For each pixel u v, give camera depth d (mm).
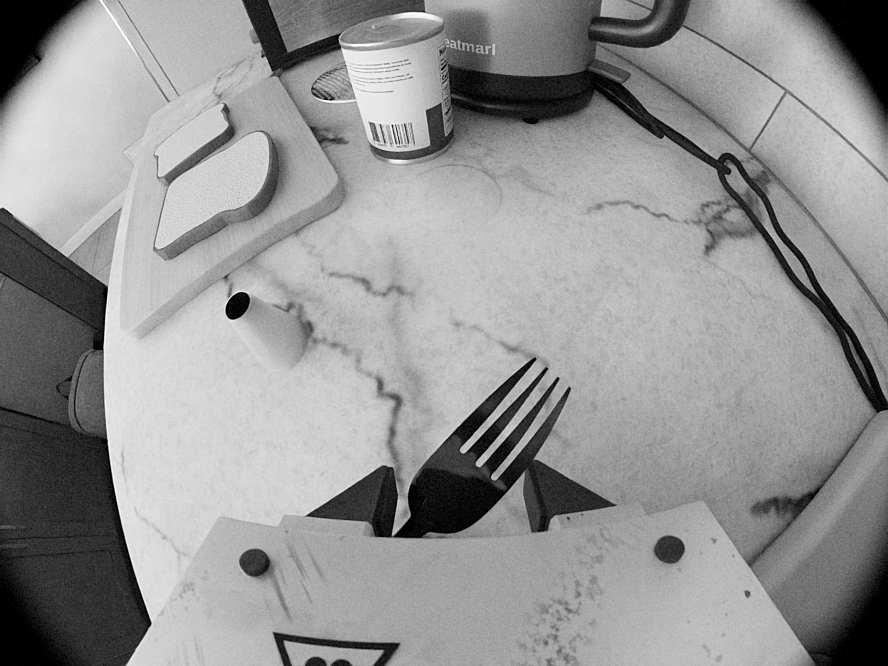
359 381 181
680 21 130
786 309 172
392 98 184
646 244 198
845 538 87
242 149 233
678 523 54
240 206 203
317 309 200
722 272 187
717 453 147
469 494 101
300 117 262
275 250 221
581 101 237
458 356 182
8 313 701
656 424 158
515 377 125
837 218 172
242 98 306
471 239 208
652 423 159
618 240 201
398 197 227
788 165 198
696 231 200
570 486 95
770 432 145
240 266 220
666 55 250
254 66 389
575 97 235
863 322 158
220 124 264
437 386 177
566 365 175
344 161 249
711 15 174
